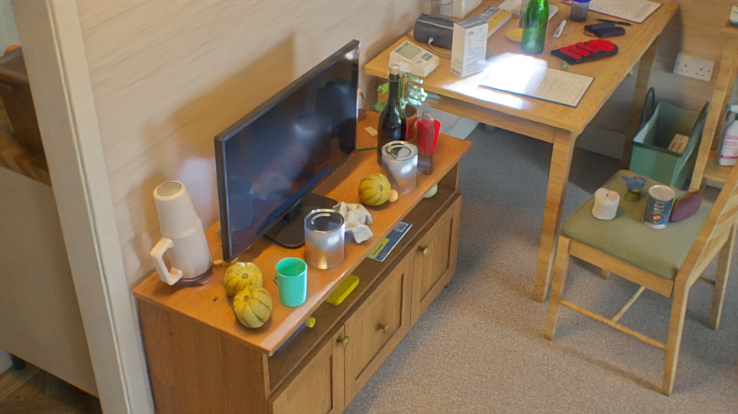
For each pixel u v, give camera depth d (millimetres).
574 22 3341
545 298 3225
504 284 3284
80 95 1944
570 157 2879
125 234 2240
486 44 3173
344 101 2554
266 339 2162
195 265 2269
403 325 2916
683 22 3561
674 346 2751
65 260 2332
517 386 2881
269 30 2514
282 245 2444
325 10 2740
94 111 1995
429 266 2984
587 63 3072
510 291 3254
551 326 3015
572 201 3719
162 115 2224
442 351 3000
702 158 3485
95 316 2313
